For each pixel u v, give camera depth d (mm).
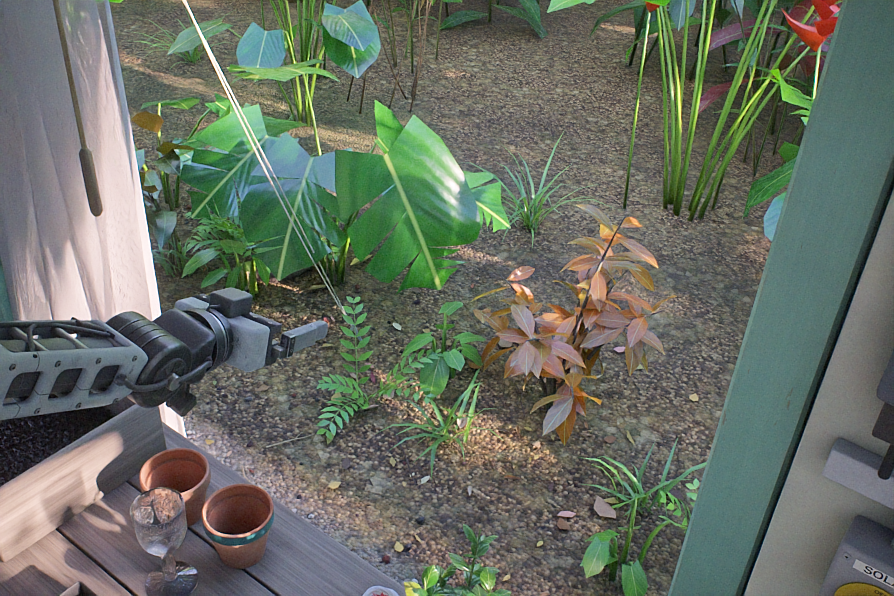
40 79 1664
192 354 900
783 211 922
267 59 4284
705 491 1147
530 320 2658
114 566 1349
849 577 980
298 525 1428
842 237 894
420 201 2921
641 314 2992
